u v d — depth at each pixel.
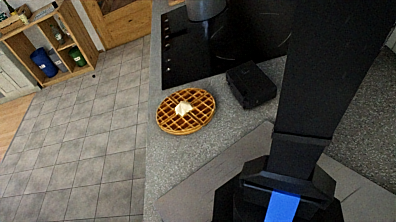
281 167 0.238
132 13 2.759
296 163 0.220
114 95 2.475
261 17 0.745
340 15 0.104
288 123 0.178
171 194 0.499
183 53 0.806
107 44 3.109
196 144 0.564
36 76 3.166
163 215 0.479
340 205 0.360
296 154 0.208
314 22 0.111
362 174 0.389
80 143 2.227
